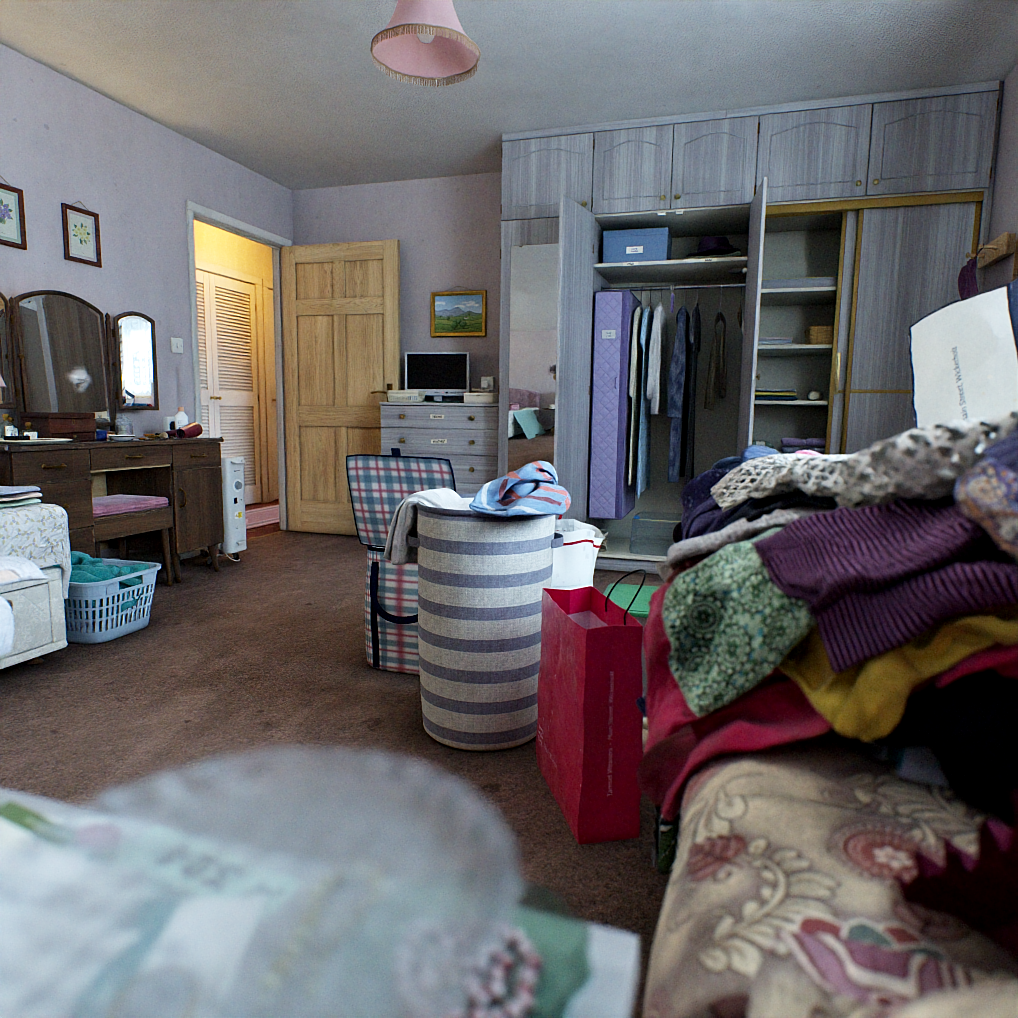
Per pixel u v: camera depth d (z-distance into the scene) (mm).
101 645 2694
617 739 1493
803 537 648
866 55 3072
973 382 1091
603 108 3644
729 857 503
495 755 1876
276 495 7077
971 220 3388
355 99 3583
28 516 2338
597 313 3982
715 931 437
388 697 2246
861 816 541
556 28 2895
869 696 552
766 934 417
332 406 5040
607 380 4012
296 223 5113
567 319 3669
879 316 3552
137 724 2027
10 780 1713
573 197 3901
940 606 526
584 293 3833
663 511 4546
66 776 1736
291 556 4383
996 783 518
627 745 1495
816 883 460
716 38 2952
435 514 1830
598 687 1468
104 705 2152
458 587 1822
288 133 4038
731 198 3663
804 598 612
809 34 2911
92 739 1931
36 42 3070
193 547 3712
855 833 520
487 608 1819
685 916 479
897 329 3535
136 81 3423
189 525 3676
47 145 3312
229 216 4495
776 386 4256
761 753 645
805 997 363
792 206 3599
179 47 3094
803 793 571
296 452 5172
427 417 4484
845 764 622
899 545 587
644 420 4149
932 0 2661
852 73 3234
